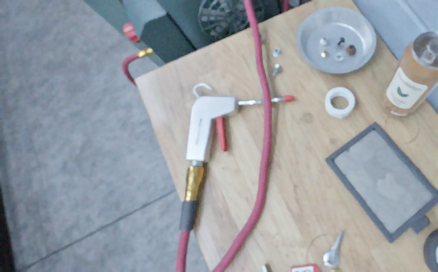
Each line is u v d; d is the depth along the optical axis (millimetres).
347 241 382
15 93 1484
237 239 364
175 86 459
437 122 441
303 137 431
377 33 543
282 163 417
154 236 1255
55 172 1347
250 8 464
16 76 1518
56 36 1606
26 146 1389
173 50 600
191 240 1250
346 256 376
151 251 1234
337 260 370
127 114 1449
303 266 369
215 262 372
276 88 459
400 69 333
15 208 1290
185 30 564
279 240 382
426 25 403
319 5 516
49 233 1256
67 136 1407
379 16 506
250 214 393
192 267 1214
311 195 402
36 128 1420
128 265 1215
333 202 399
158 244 1244
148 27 521
